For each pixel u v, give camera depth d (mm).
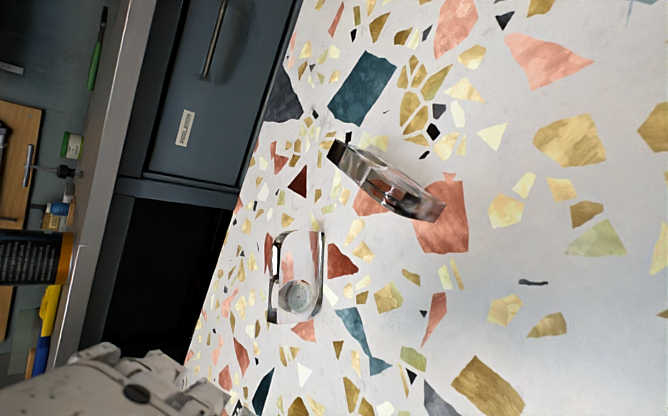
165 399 75
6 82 886
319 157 416
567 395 198
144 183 658
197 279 1351
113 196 640
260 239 500
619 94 199
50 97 949
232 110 721
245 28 669
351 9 408
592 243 199
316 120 432
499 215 242
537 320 215
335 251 370
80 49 944
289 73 501
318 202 405
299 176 444
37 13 868
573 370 198
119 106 559
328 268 375
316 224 402
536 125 231
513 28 253
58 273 639
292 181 455
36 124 945
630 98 195
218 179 766
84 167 765
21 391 53
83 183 722
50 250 630
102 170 582
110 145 574
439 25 305
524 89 241
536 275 219
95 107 759
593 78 210
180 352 1581
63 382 59
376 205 333
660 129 183
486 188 252
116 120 564
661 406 169
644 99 190
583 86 213
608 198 196
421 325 277
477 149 261
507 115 247
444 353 259
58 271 637
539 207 223
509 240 234
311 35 469
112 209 648
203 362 594
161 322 1455
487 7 271
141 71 585
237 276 540
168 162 688
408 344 284
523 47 245
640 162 188
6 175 952
